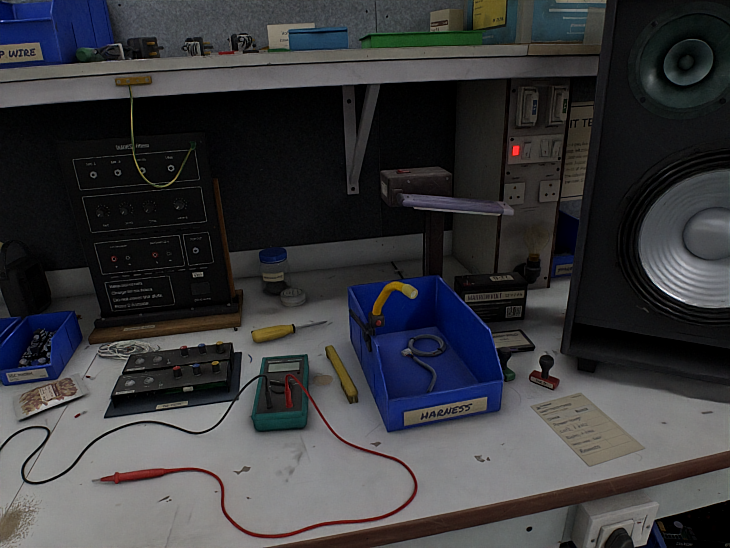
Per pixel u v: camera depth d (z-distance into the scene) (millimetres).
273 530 609
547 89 1038
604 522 649
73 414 838
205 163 1021
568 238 1422
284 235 1365
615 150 730
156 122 1190
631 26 661
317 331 1081
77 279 1297
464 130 1275
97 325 1089
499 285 1050
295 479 687
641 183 727
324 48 882
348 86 1239
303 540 594
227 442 762
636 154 719
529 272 1146
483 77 930
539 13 921
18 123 1131
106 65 800
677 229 760
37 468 718
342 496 656
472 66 918
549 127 1072
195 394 876
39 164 1175
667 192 717
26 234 1232
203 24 1127
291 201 1332
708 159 670
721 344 761
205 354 948
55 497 665
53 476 703
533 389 856
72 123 1154
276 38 1053
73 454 745
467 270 1368
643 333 812
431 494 653
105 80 812
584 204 761
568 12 931
